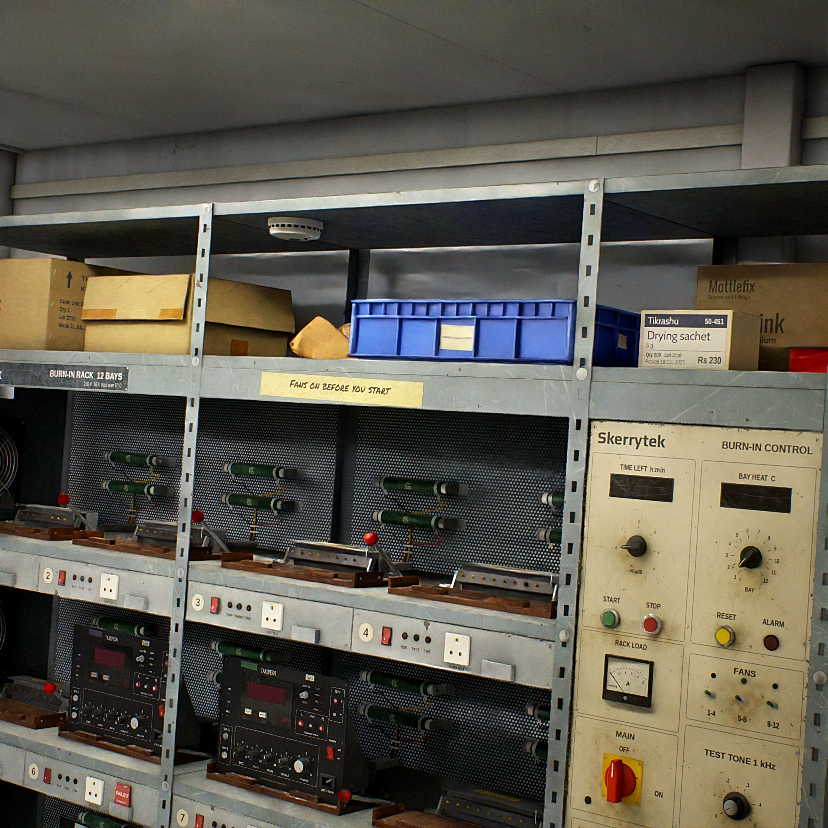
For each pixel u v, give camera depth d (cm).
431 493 313.7
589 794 234.7
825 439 213.0
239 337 323.9
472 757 308.5
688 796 224.0
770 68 277.9
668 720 226.8
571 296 309.6
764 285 248.3
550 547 295.0
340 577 282.7
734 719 220.1
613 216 262.8
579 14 254.6
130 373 307.9
